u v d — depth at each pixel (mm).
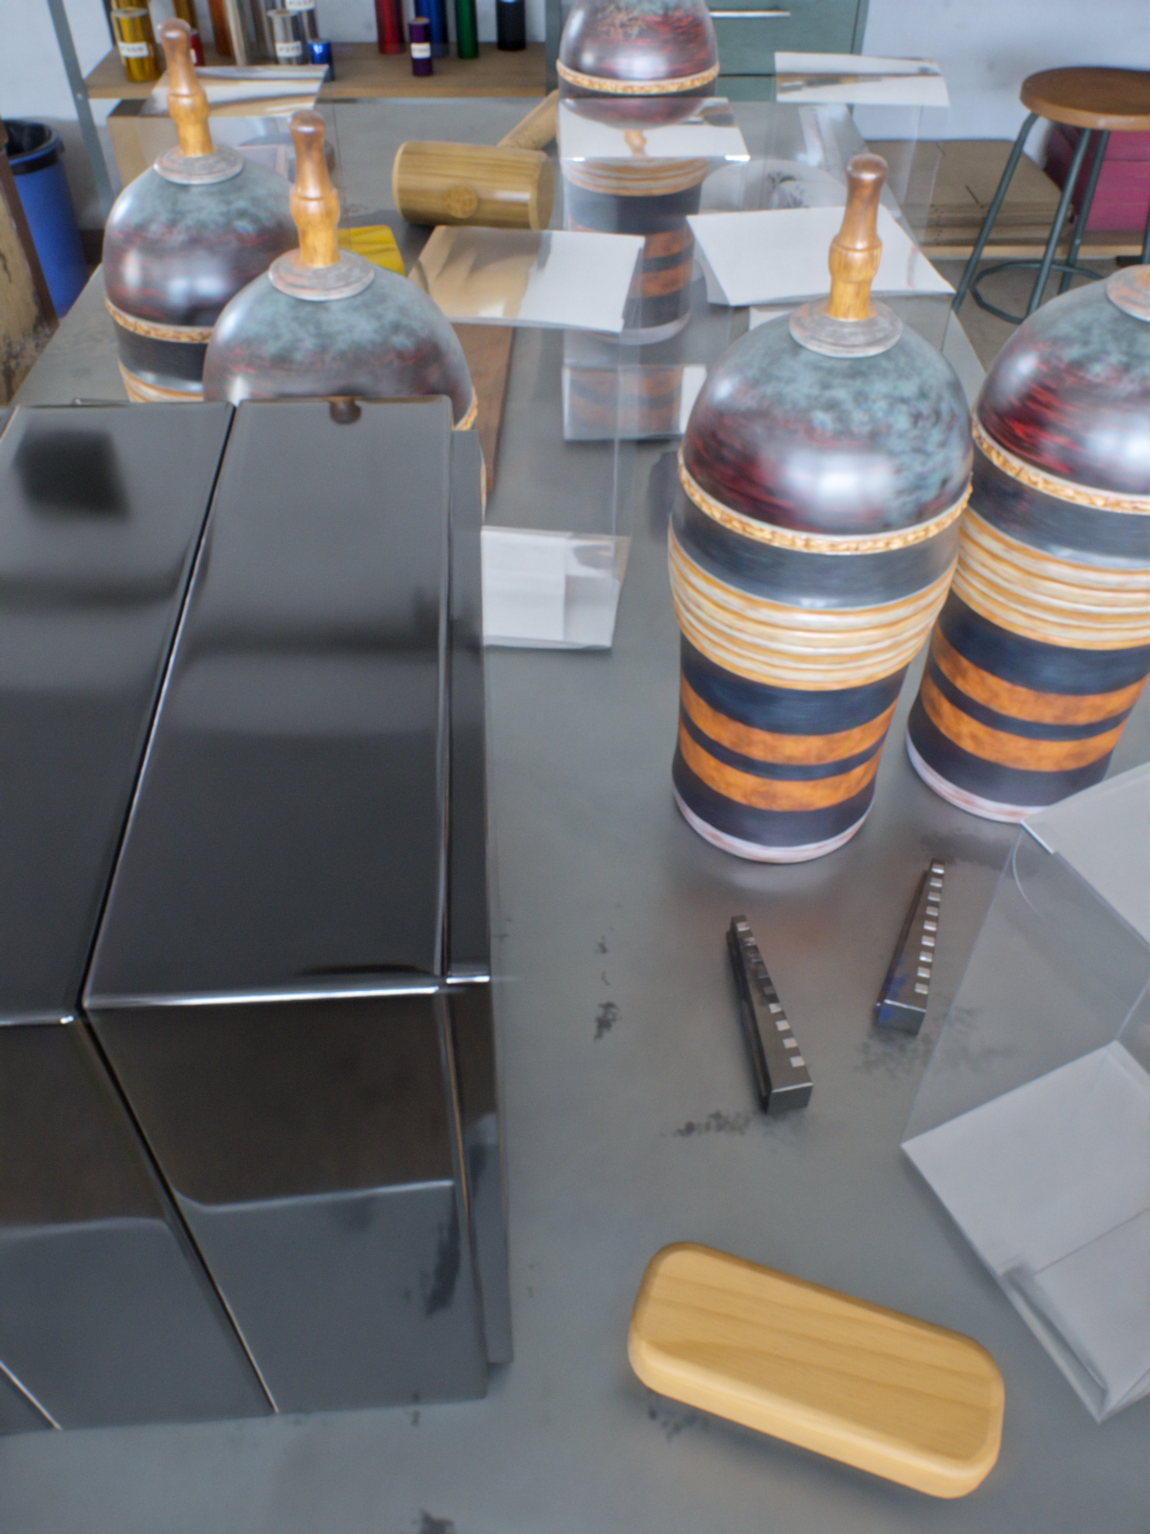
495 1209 264
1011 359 387
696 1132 389
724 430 358
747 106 1123
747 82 2196
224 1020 195
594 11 661
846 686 397
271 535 281
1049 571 393
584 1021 419
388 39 2605
